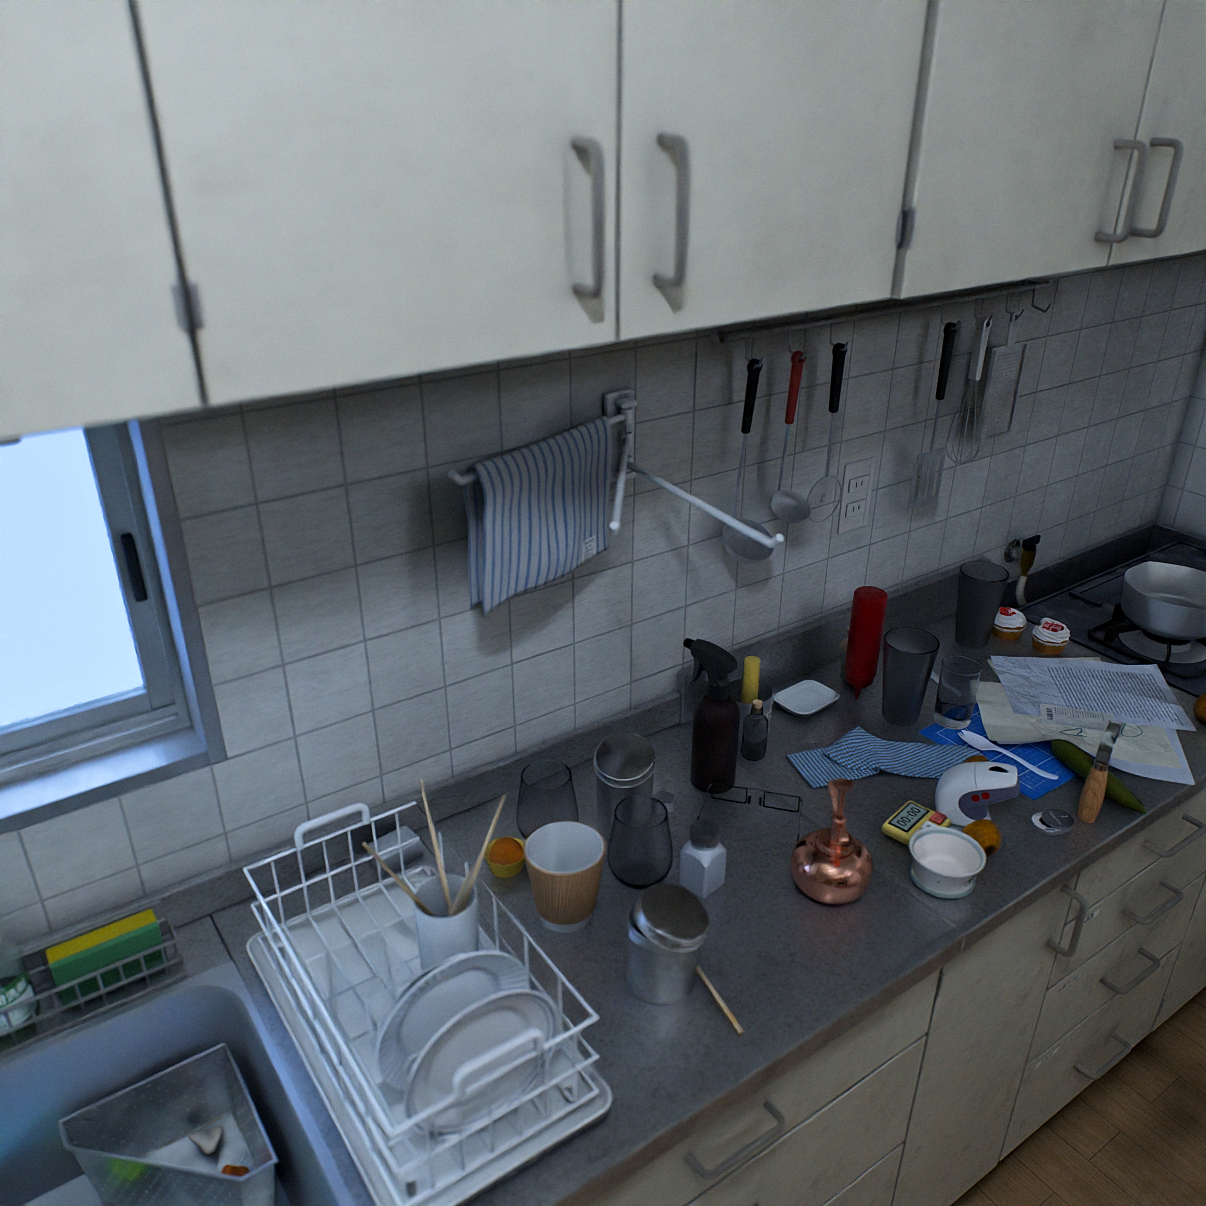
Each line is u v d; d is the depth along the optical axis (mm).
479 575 1271
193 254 719
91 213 674
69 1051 1172
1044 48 1118
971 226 1160
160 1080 1232
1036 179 1194
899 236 1111
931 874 1357
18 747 1233
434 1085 999
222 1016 1250
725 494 1608
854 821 1512
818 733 1713
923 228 1117
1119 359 2120
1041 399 2012
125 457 1141
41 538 1167
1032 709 1770
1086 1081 1952
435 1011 1051
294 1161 1146
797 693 1815
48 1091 1174
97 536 1202
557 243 880
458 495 1328
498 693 1496
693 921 1190
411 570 1330
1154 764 1637
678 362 1453
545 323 903
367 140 757
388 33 737
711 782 1556
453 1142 965
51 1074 1169
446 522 1333
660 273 953
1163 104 1279
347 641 1316
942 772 1611
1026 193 1193
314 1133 1065
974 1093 1623
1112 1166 1946
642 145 891
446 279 834
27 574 1173
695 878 1363
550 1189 1009
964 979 1425
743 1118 1202
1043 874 1413
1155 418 2300
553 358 1332
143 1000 1216
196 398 757
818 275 1069
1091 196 1267
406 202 791
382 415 1225
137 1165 1142
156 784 1238
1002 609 2002
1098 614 2101
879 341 1678
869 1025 1302
